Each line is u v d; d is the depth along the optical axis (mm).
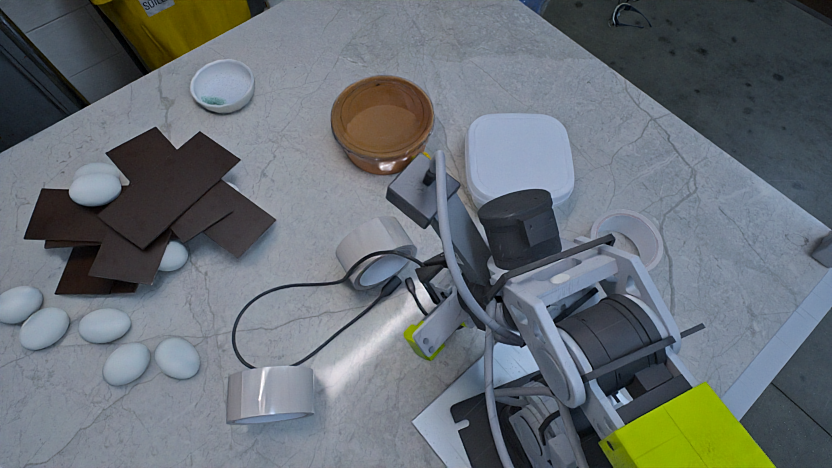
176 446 550
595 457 369
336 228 671
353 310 620
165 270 615
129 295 627
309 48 818
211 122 750
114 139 735
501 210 347
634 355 279
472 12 858
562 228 672
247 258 651
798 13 2164
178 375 556
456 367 589
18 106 1701
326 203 688
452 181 362
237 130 743
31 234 587
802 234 670
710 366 591
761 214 683
